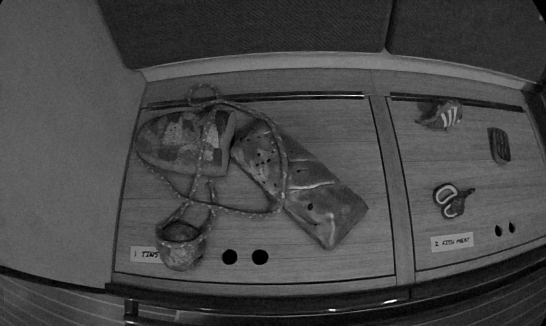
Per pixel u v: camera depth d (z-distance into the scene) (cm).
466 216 54.8
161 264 56.5
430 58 59.3
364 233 56.2
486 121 64.8
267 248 56.7
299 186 52.9
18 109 29.7
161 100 74.7
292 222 58.5
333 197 51.8
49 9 32.0
